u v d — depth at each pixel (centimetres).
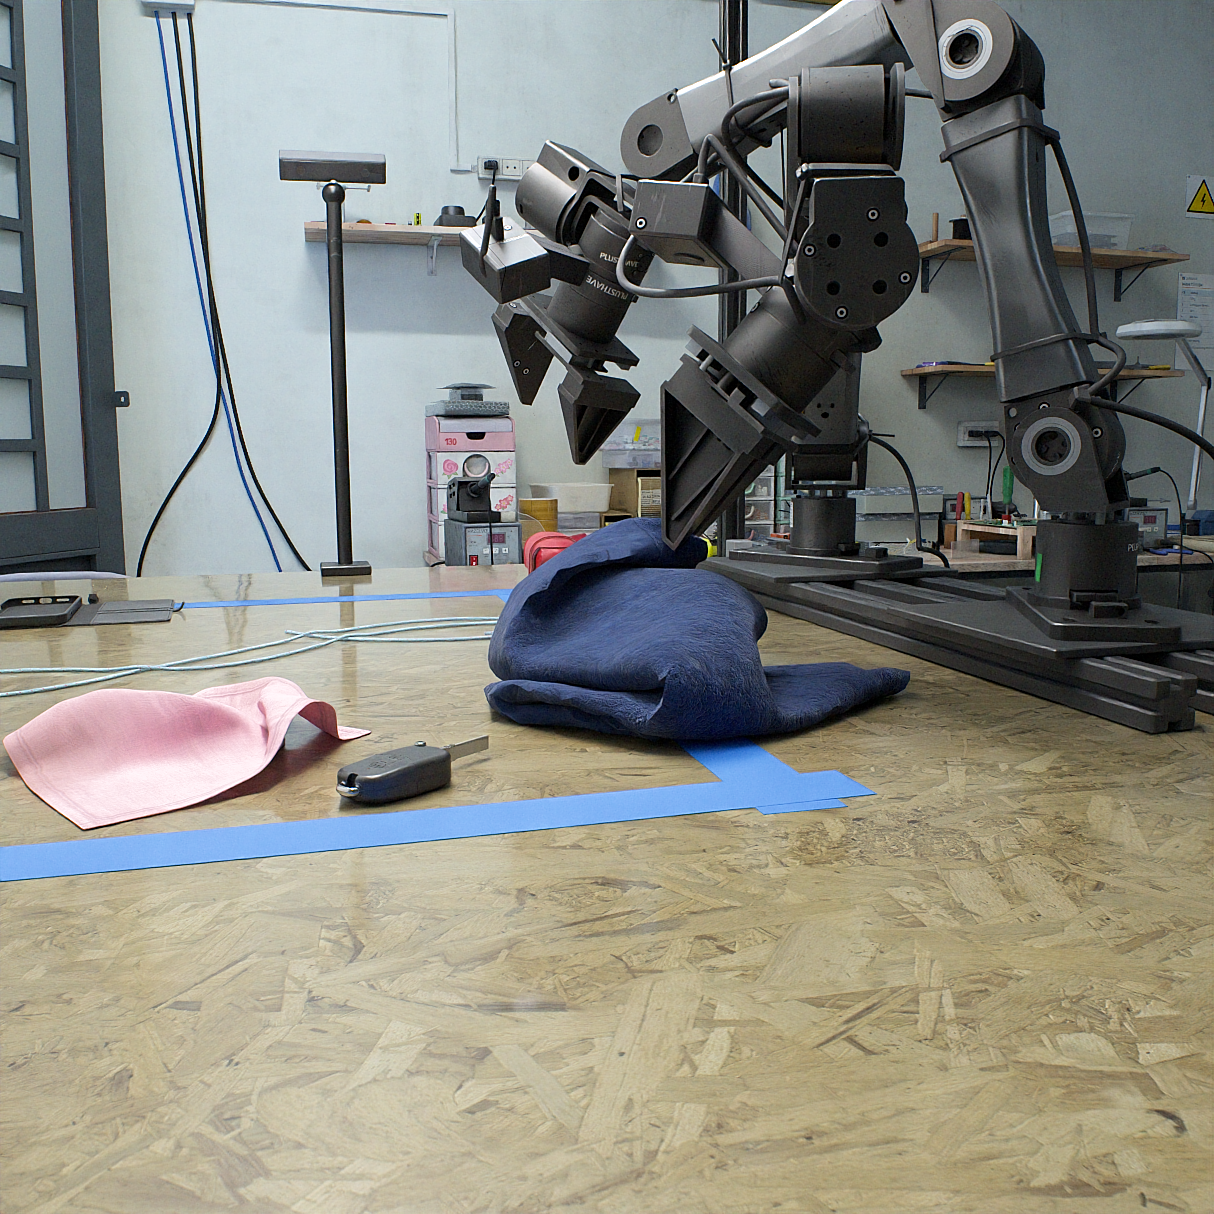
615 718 56.4
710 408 64.1
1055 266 74.6
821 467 105.8
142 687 71.5
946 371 300.9
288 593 118.7
